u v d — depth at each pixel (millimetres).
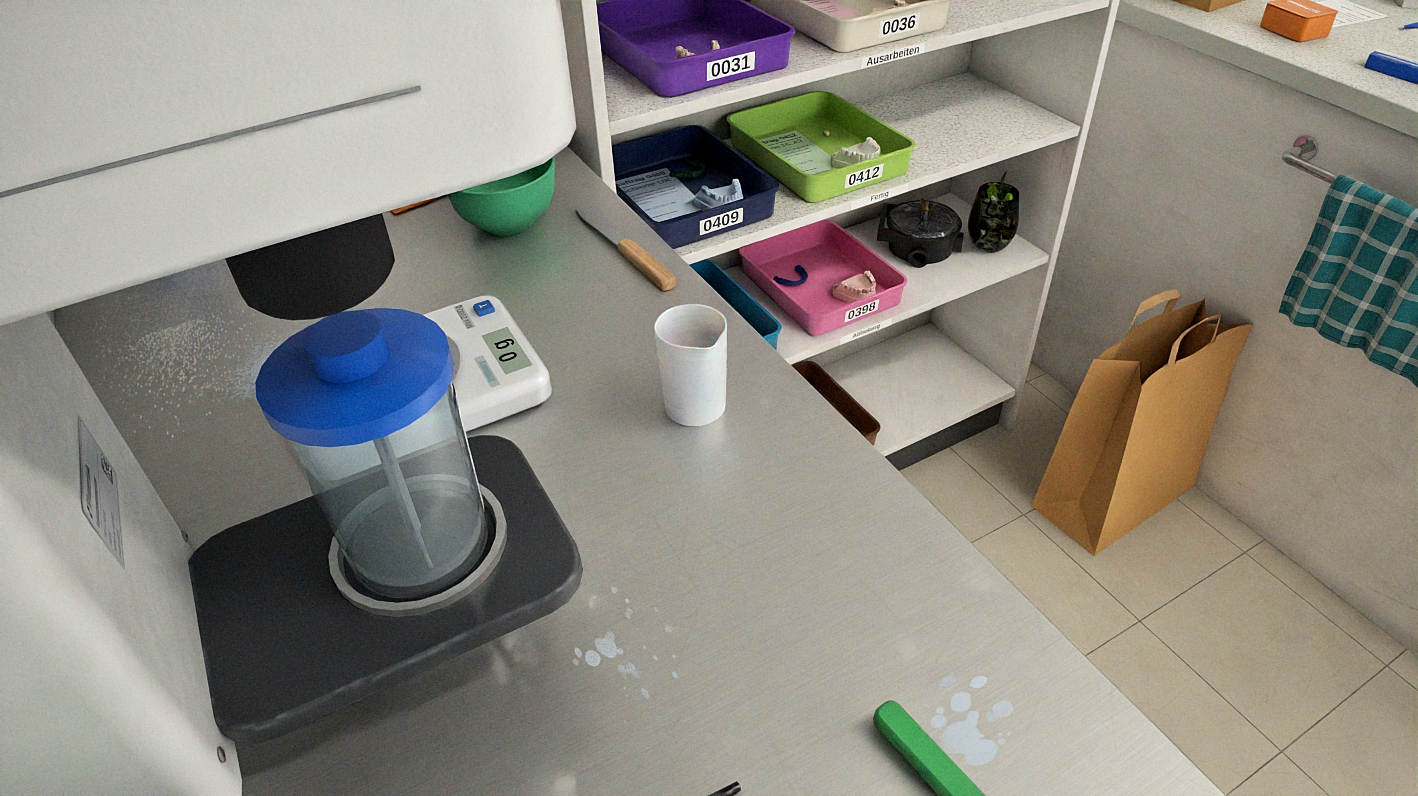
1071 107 1542
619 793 515
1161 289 1776
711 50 1215
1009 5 1365
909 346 2057
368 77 272
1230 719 1480
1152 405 1581
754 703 556
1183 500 1844
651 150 1450
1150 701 1511
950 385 1953
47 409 378
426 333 454
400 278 921
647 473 705
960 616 598
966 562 631
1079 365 2050
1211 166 1585
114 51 234
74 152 243
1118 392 1598
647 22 1318
